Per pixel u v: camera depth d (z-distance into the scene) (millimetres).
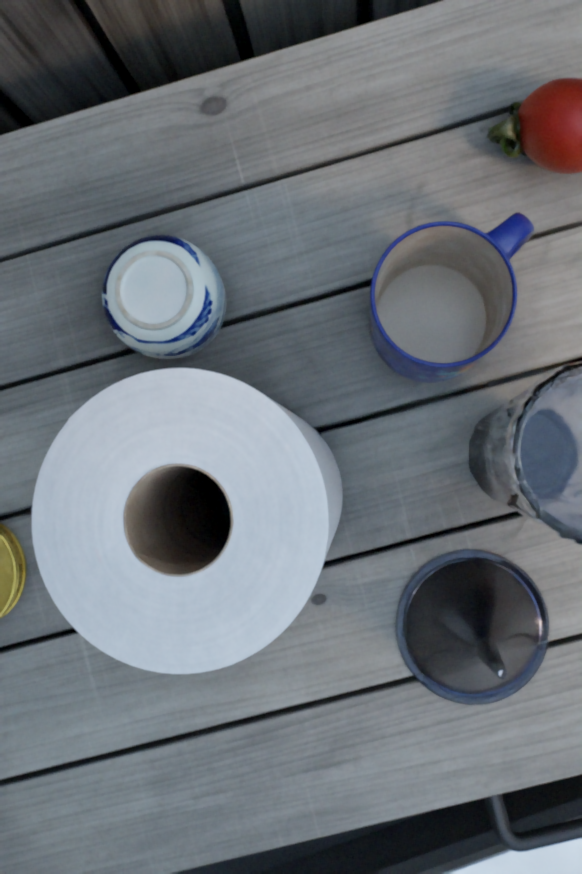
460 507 574
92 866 584
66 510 359
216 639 352
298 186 591
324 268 587
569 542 568
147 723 585
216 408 356
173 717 584
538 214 577
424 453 577
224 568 353
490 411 575
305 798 575
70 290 601
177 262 544
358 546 578
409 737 571
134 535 366
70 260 602
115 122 603
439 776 568
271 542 352
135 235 599
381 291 568
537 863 669
